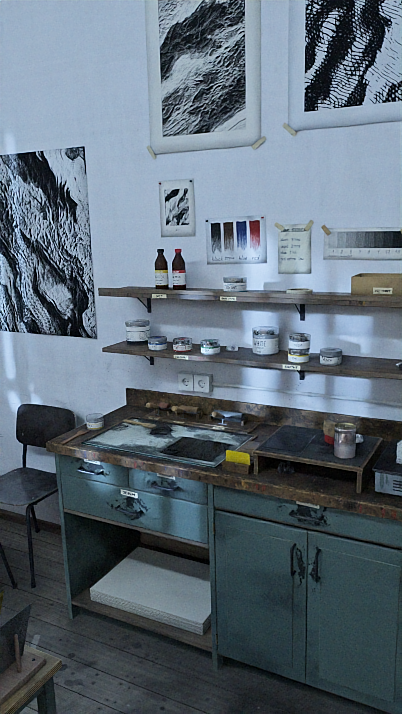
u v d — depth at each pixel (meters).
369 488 2.104
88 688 2.433
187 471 2.313
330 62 2.368
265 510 2.226
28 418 3.472
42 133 3.101
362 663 2.165
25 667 1.299
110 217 3.012
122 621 2.778
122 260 3.033
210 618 2.627
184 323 2.939
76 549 2.841
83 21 2.851
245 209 2.667
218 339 2.712
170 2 2.627
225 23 2.531
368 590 2.093
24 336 3.463
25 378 3.531
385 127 2.326
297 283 2.625
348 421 2.608
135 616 2.708
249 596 2.338
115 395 3.238
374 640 2.123
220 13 2.533
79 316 3.233
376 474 2.032
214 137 2.658
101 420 2.789
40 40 2.987
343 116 2.384
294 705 2.318
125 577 2.905
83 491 2.647
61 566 3.311
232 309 2.800
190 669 2.520
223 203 2.710
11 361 3.556
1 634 1.224
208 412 2.937
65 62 2.946
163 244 2.901
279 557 2.236
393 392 2.528
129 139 2.868
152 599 2.729
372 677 2.158
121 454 2.480
